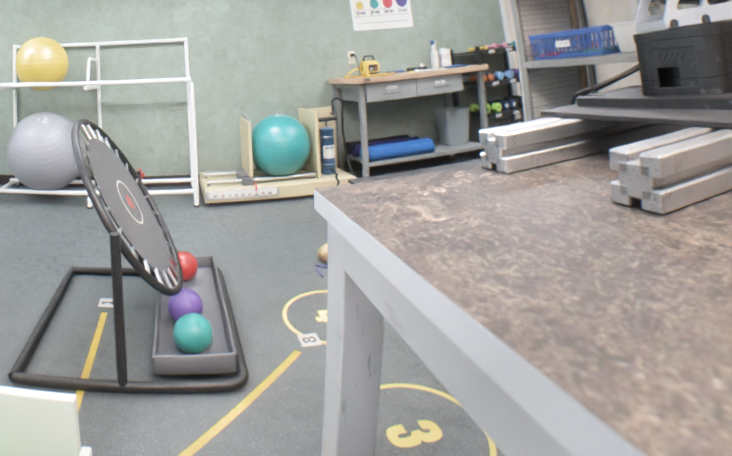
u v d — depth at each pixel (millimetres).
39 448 429
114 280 1013
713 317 74
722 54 200
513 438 97
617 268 125
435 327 166
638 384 67
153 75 3538
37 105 3574
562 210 201
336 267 318
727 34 202
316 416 775
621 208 177
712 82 204
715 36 205
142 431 790
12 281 1652
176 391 924
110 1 3702
